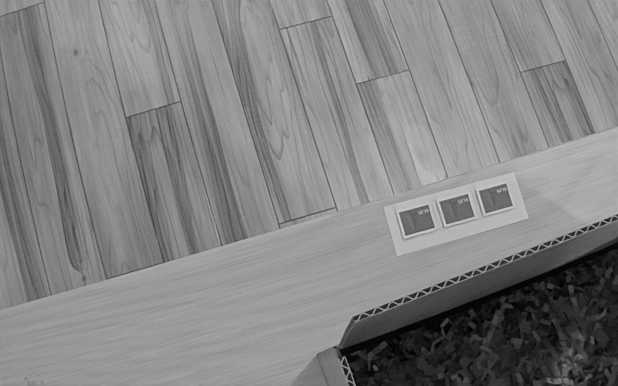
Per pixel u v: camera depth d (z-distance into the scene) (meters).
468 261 0.664
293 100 1.615
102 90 1.594
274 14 1.657
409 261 0.661
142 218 1.540
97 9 1.635
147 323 0.635
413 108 1.629
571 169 0.690
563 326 0.612
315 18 1.661
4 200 1.528
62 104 1.582
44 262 1.506
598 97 1.666
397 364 0.599
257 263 0.652
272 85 1.620
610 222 0.411
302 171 1.583
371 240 0.663
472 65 1.660
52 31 1.617
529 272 0.476
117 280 0.641
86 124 1.576
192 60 1.621
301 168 1.584
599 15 1.714
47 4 1.631
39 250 1.511
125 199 1.546
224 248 0.654
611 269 0.613
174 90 1.604
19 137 1.560
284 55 1.637
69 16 1.628
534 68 1.670
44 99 1.582
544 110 1.649
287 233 0.660
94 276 1.507
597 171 0.691
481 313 0.615
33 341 0.624
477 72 1.658
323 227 0.663
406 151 1.606
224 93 1.609
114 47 1.617
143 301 0.639
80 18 1.628
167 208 1.548
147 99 1.596
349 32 1.658
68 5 1.633
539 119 1.643
